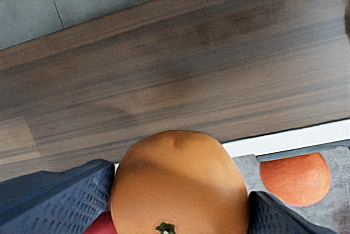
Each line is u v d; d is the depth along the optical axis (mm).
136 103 184
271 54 160
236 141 183
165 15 162
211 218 93
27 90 193
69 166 209
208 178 94
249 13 155
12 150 213
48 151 208
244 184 107
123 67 177
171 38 166
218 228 92
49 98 193
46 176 75
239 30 159
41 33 1267
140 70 176
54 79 187
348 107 163
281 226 80
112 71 179
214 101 175
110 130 193
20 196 56
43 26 1254
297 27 154
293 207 368
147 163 100
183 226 94
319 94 164
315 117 168
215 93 173
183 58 169
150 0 162
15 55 186
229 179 99
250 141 181
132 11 165
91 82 184
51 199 61
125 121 189
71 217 75
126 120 189
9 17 1265
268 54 161
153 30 166
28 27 1267
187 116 181
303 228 73
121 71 178
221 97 174
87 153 203
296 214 84
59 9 1217
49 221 61
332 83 160
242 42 161
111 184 119
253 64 164
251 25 157
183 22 162
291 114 170
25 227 51
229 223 94
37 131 203
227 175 99
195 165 96
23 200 55
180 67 171
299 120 171
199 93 175
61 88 189
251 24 157
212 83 172
